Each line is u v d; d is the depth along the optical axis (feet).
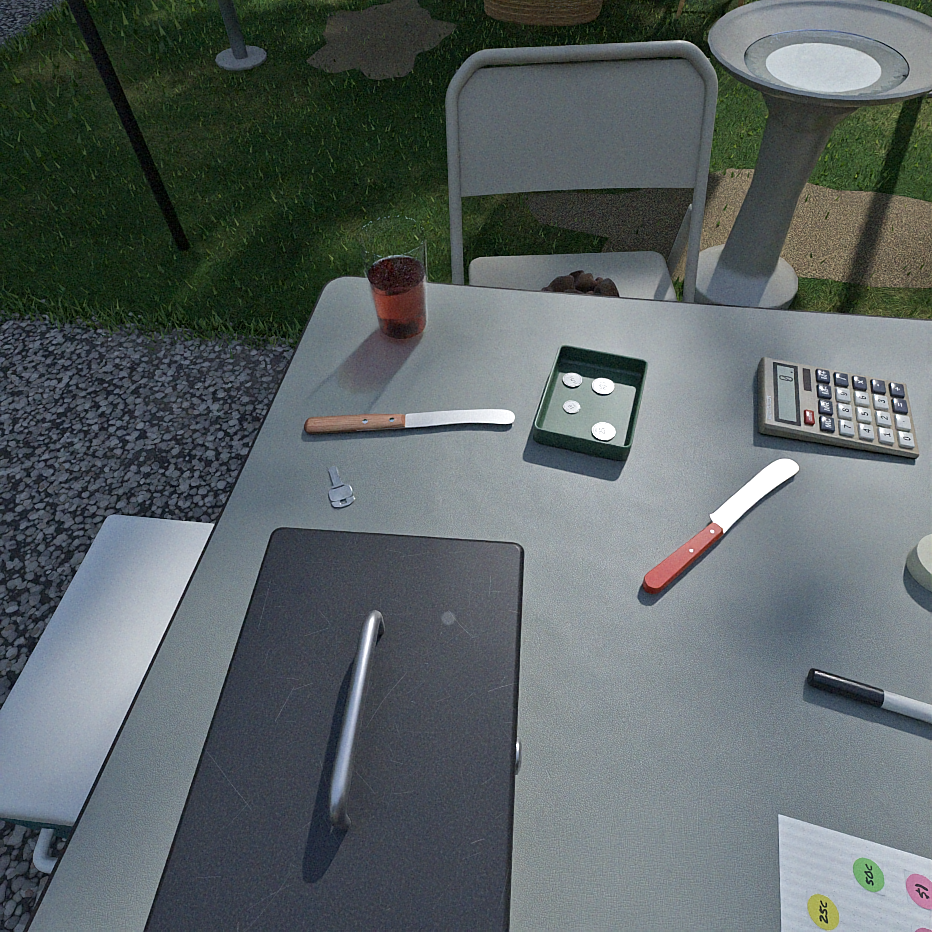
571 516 2.090
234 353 5.963
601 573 1.967
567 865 1.528
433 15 10.398
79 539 4.828
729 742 1.676
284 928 1.203
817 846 1.538
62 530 4.879
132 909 1.507
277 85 9.117
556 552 2.014
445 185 7.528
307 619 1.555
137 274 6.689
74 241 7.050
